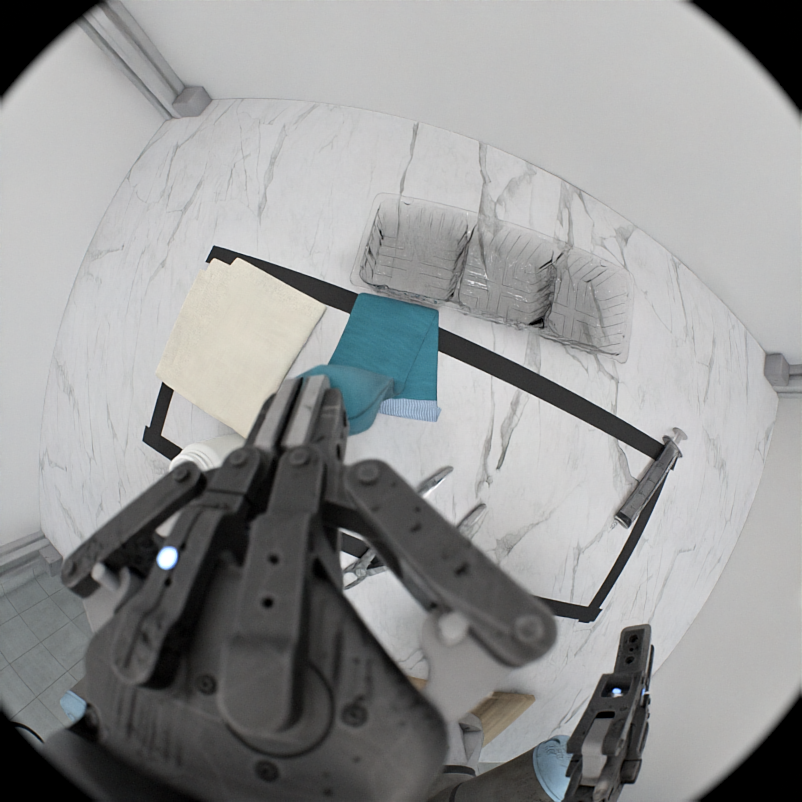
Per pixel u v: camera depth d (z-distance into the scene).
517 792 0.113
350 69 0.208
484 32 0.128
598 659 0.287
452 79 0.194
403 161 0.273
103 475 0.293
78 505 0.297
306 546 0.057
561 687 0.290
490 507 0.283
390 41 0.162
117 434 0.290
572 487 0.280
